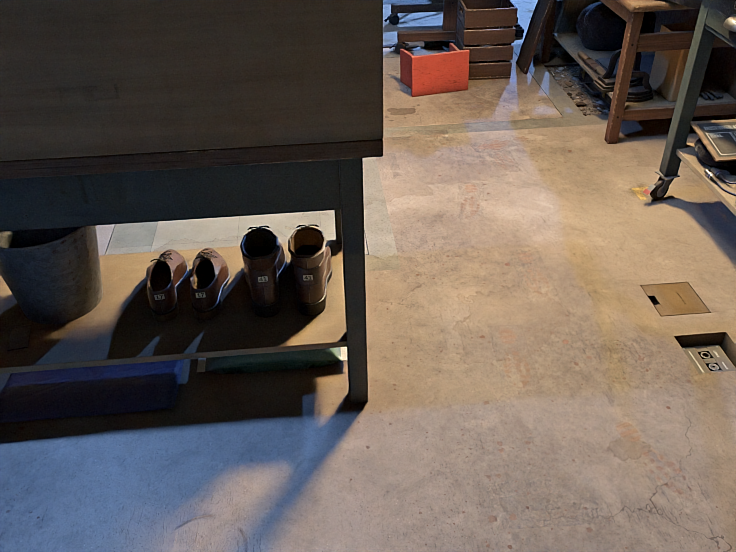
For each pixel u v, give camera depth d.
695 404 1.934
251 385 2.024
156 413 1.947
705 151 2.497
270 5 1.283
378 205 2.792
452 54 3.564
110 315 1.939
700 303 2.274
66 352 1.824
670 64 3.110
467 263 2.472
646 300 2.291
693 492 1.712
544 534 1.629
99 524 1.674
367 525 1.656
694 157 2.588
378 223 2.688
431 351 2.121
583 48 3.717
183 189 1.538
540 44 4.202
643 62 3.481
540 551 1.595
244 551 1.610
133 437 1.881
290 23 1.304
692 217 2.676
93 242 1.876
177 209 1.566
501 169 3.003
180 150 1.431
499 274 2.418
